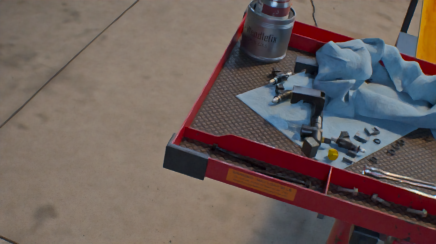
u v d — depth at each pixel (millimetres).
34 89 2529
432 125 1206
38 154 2238
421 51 1755
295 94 1134
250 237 2104
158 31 3050
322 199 973
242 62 1289
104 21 3040
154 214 2111
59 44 2817
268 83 1231
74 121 2416
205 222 2123
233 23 3240
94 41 2885
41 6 3058
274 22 1249
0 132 2292
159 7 3242
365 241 981
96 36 2925
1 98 2448
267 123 1143
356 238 994
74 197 2107
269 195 996
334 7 3609
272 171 1041
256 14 1254
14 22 2902
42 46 2782
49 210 2041
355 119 1199
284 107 1189
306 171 1046
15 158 2201
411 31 3553
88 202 2101
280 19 1264
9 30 2842
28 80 2569
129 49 2880
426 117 1185
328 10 3562
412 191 1012
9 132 2301
